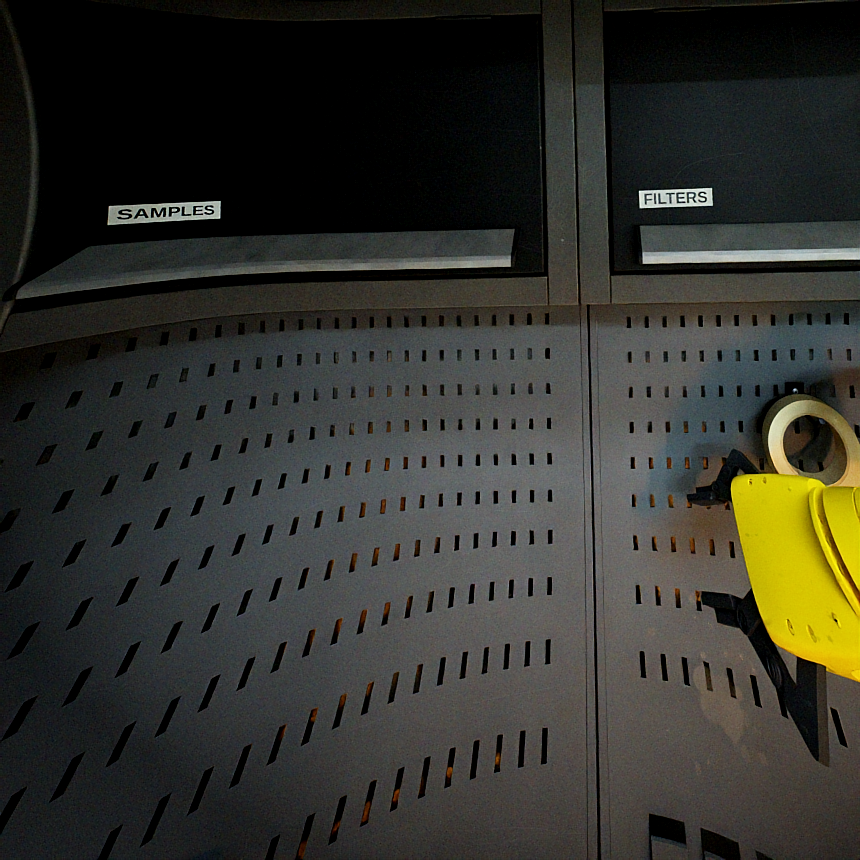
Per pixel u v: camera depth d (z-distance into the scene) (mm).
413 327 657
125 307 471
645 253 430
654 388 642
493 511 643
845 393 633
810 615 455
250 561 652
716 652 629
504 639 638
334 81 475
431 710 639
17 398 669
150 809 648
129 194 477
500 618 639
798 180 456
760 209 456
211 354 665
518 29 471
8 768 654
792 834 625
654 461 638
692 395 640
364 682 643
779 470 586
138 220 475
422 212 467
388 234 458
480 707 637
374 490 650
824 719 462
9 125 479
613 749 631
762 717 627
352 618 646
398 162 470
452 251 441
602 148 462
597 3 468
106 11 483
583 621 635
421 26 474
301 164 473
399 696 641
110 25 483
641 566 634
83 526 661
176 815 647
